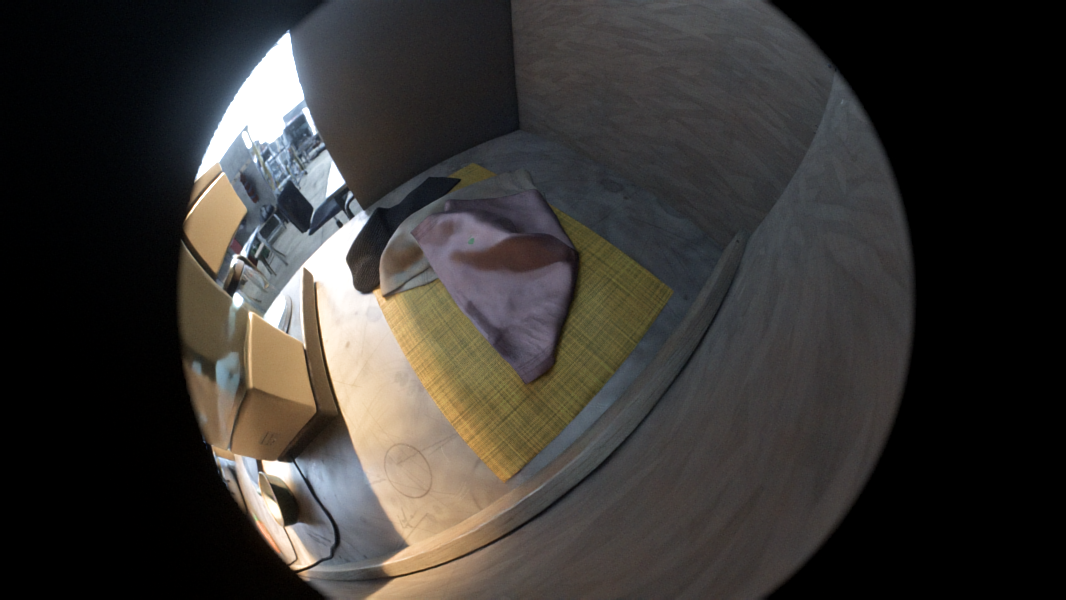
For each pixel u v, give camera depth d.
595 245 0.301
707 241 0.314
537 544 0.078
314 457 0.148
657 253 0.299
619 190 0.367
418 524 0.136
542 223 0.306
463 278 0.267
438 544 0.096
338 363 0.221
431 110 0.325
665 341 0.239
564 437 0.195
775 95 0.086
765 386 0.057
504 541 0.100
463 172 0.401
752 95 0.115
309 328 0.211
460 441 0.191
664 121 0.249
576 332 0.244
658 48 0.155
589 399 0.210
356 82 0.167
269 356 0.106
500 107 0.423
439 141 0.395
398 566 0.068
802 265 0.071
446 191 0.363
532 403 0.209
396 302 0.263
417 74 0.240
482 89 0.356
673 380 0.162
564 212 0.336
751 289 0.139
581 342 0.238
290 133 4.220
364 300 0.268
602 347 0.235
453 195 0.315
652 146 0.299
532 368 0.215
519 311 0.253
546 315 0.241
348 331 0.244
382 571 0.057
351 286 0.280
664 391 0.158
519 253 0.253
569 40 0.225
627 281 0.273
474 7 0.162
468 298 0.260
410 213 0.334
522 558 0.068
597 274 0.278
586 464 0.135
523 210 0.323
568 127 0.400
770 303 0.093
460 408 0.205
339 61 0.103
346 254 0.314
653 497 0.062
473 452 0.186
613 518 0.067
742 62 0.087
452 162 0.433
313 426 0.146
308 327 0.209
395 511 0.140
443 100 0.324
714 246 0.310
